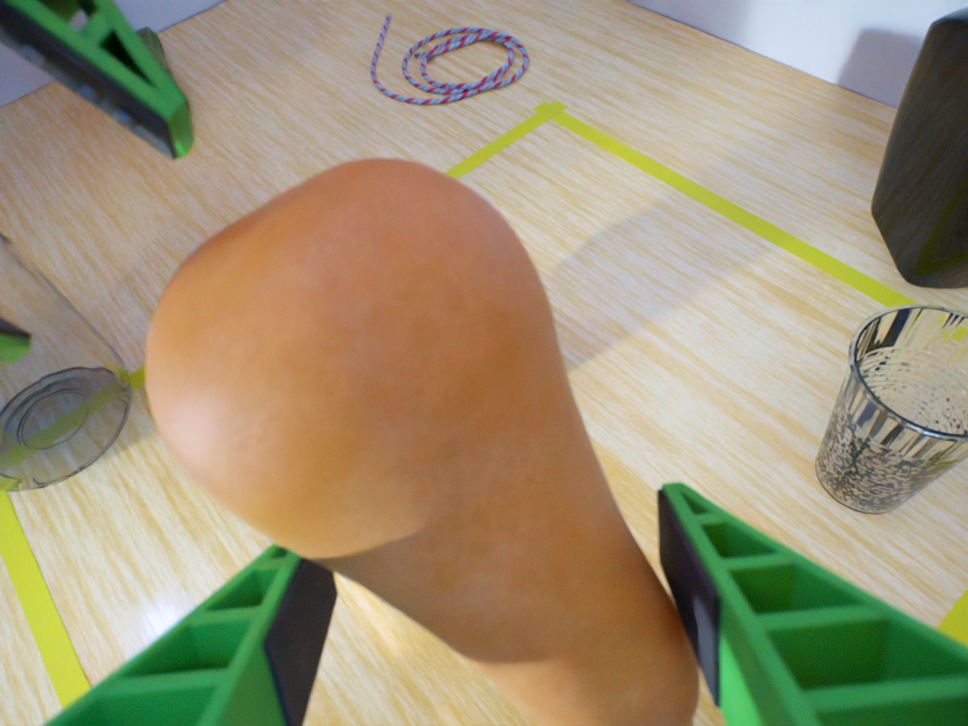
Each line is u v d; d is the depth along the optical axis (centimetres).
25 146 63.4
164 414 9.6
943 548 33.2
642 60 60.6
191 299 9.4
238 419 8.9
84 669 34.3
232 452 9.1
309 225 9.0
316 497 9.2
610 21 65.0
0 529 39.6
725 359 41.0
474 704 31.4
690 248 46.6
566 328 43.8
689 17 62.4
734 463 37.0
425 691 32.0
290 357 8.6
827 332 41.4
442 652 32.9
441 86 60.7
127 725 9.1
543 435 10.2
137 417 43.3
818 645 8.8
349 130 59.2
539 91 59.5
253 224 9.9
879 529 34.1
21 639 35.6
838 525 34.4
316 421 8.7
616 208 49.8
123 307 49.4
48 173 60.4
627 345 42.4
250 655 9.3
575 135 55.3
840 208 47.3
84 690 33.7
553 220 49.8
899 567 32.9
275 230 9.1
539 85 60.0
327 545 9.8
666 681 11.0
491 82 60.4
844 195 48.0
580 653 10.5
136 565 37.4
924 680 7.6
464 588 10.0
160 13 72.8
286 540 10.2
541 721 11.3
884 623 8.7
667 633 11.3
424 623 10.7
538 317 10.7
